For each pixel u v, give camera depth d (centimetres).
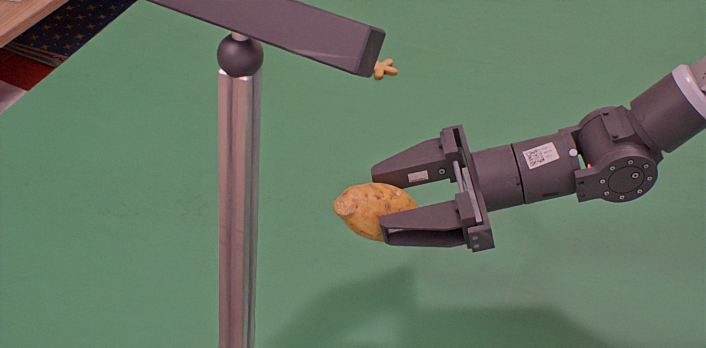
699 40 154.8
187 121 131.7
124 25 148.0
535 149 100.6
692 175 129.8
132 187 121.3
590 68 147.1
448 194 124.0
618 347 107.0
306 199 121.7
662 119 97.2
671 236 120.7
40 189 120.1
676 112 96.6
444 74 143.6
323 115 134.5
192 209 119.1
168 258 112.8
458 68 144.9
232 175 71.1
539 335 107.6
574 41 152.3
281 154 127.8
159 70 140.0
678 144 98.7
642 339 108.1
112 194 120.2
